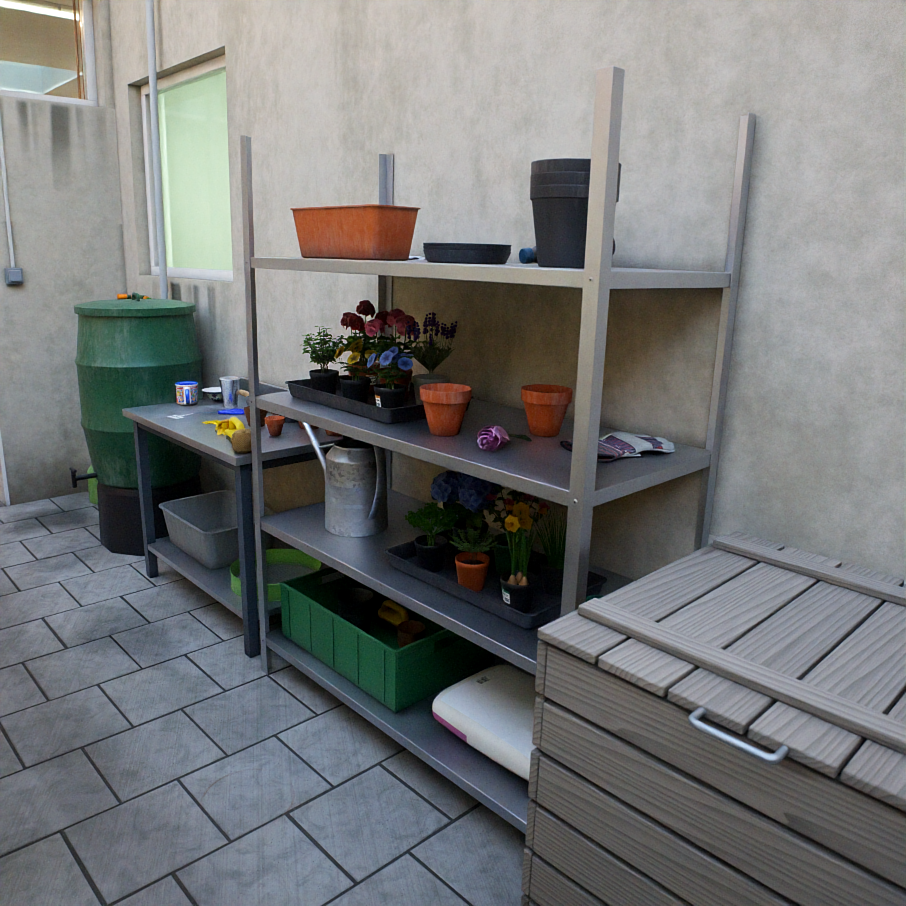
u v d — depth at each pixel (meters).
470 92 2.191
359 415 2.080
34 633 2.768
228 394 3.140
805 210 1.570
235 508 3.399
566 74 1.943
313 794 1.992
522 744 1.852
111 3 3.902
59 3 4.850
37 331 4.033
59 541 3.642
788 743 0.962
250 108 3.064
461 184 2.277
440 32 2.238
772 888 1.017
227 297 3.450
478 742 1.910
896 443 1.514
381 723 2.090
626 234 1.894
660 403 1.903
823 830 0.950
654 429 1.927
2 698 2.355
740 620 1.296
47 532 3.750
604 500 1.501
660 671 1.130
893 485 1.530
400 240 2.001
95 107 3.994
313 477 3.154
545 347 2.144
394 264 1.737
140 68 3.757
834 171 1.514
